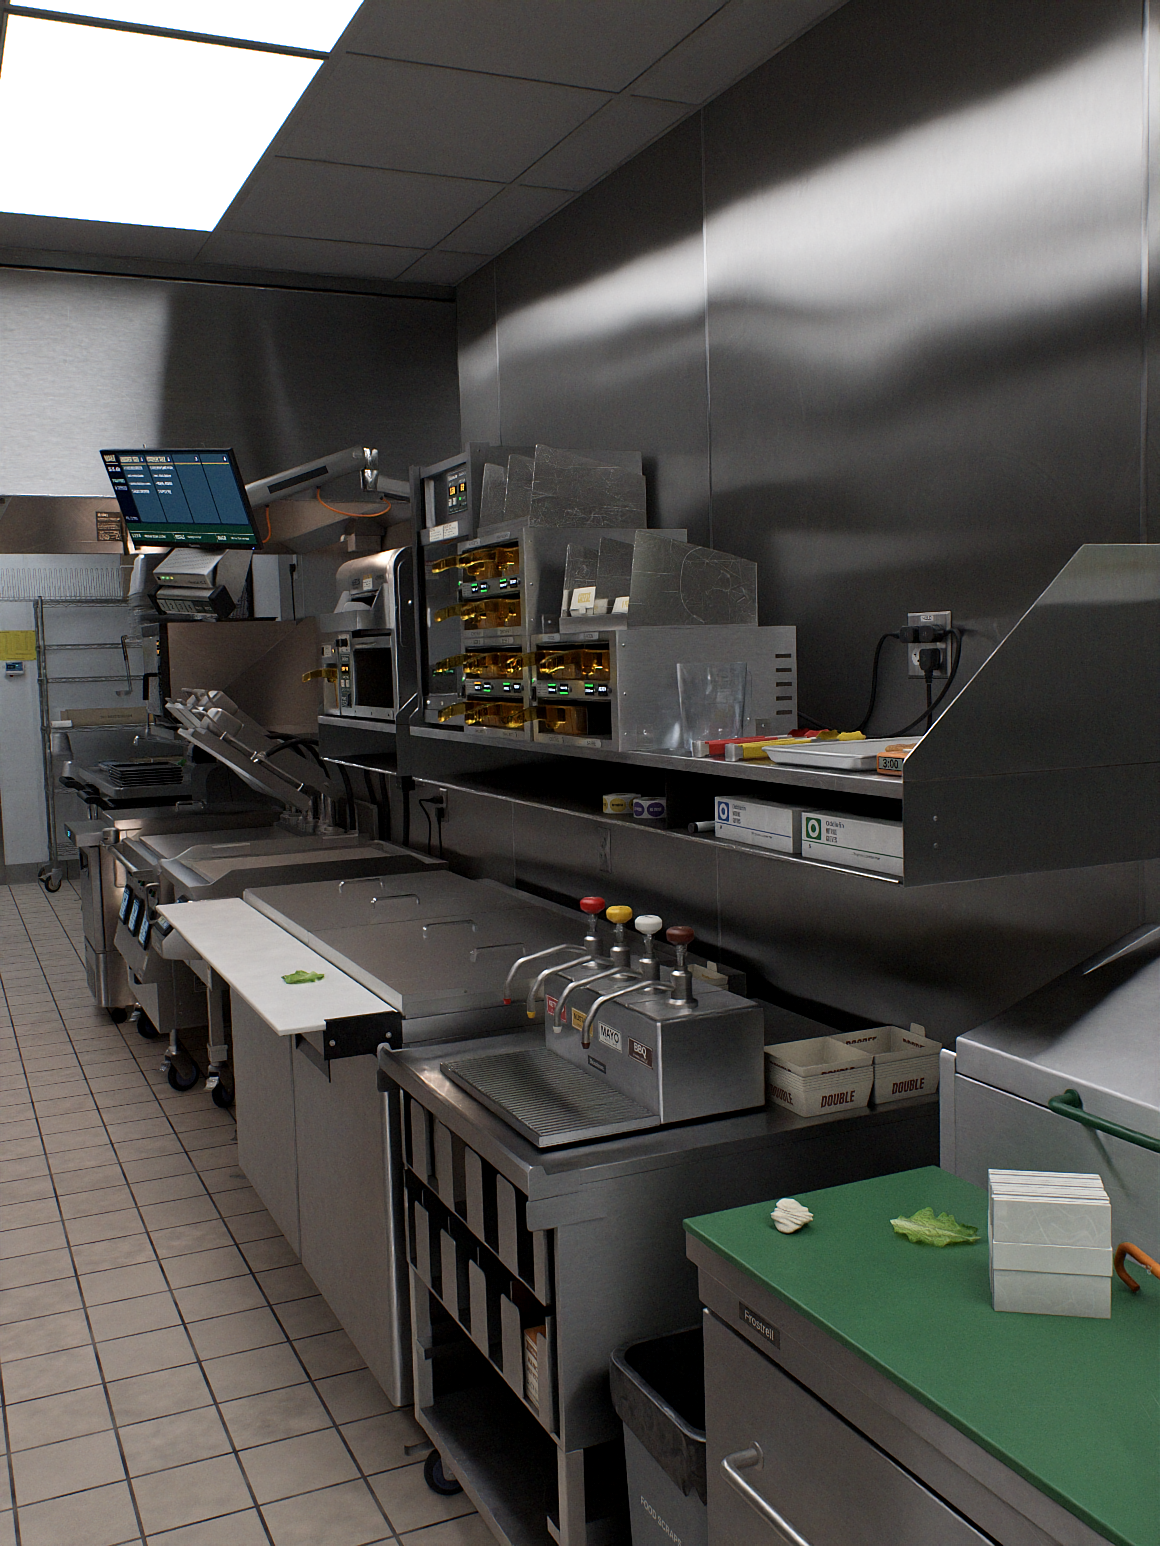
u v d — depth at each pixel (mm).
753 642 2599
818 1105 2217
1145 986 1798
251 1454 2857
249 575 7472
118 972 6282
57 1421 3003
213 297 4190
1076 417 2145
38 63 2736
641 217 3351
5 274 3955
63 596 10022
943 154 2379
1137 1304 1434
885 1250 1579
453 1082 2449
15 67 2752
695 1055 2196
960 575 2405
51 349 4016
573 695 2661
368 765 4078
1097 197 2081
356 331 4373
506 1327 2195
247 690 6232
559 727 2845
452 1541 2557
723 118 2996
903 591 2547
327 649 4406
